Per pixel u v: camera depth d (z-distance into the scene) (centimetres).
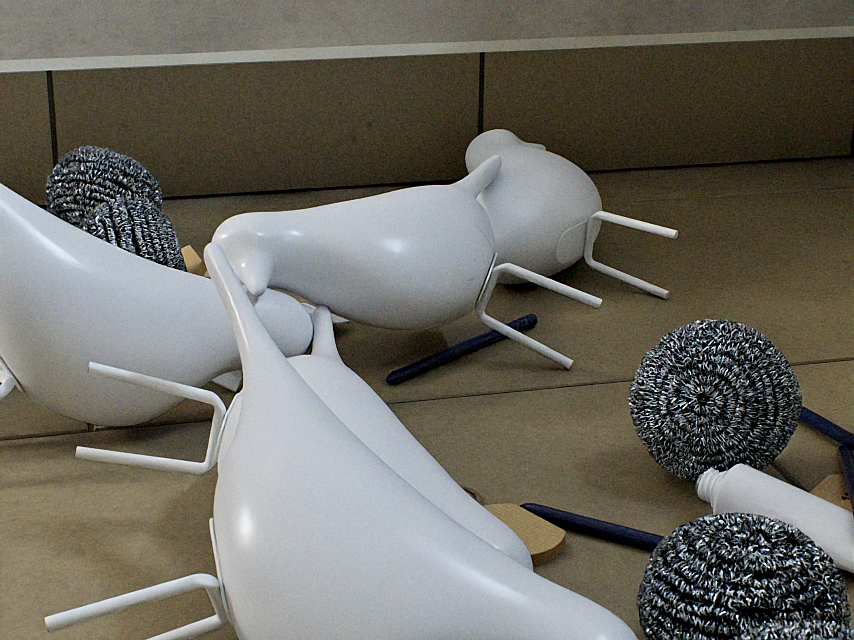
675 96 119.1
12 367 71.6
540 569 64.2
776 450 69.6
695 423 69.2
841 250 103.0
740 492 65.7
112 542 66.0
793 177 119.2
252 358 60.4
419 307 78.8
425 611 52.0
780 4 119.7
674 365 69.9
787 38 119.9
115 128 109.5
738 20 119.3
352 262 77.9
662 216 109.6
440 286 79.2
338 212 79.3
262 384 59.1
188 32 109.5
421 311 79.0
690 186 116.7
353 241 78.1
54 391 72.0
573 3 115.6
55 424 76.8
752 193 115.3
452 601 52.2
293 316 76.9
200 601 61.6
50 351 70.9
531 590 53.1
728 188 116.3
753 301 93.9
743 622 53.3
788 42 119.8
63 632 59.5
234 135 111.7
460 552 53.5
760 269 99.3
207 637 59.3
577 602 53.2
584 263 100.1
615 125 118.7
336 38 112.2
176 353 73.4
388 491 54.8
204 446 74.7
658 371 69.8
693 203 112.6
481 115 115.9
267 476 54.9
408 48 113.5
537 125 117.1
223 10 109.5
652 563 57.0
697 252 102.3
